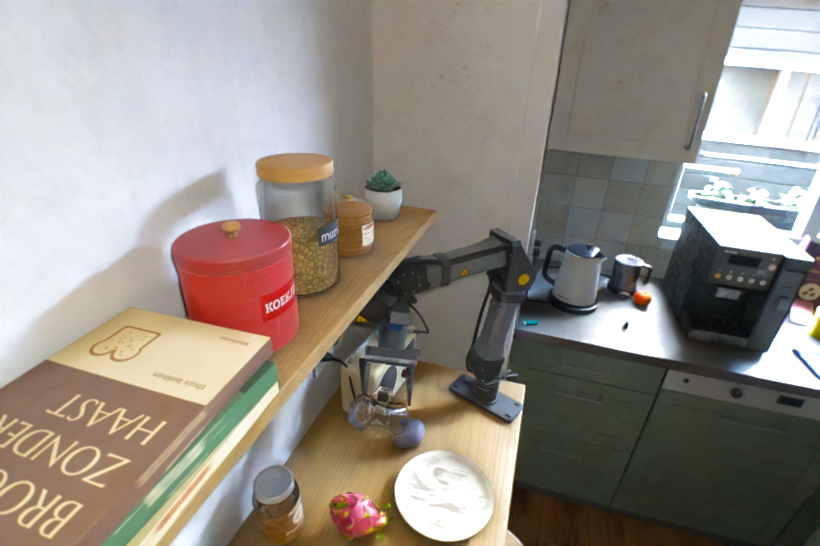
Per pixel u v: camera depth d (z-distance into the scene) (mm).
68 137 379
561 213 1794
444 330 1250
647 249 1743
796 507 1396
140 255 479
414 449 942
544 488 1730
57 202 380
